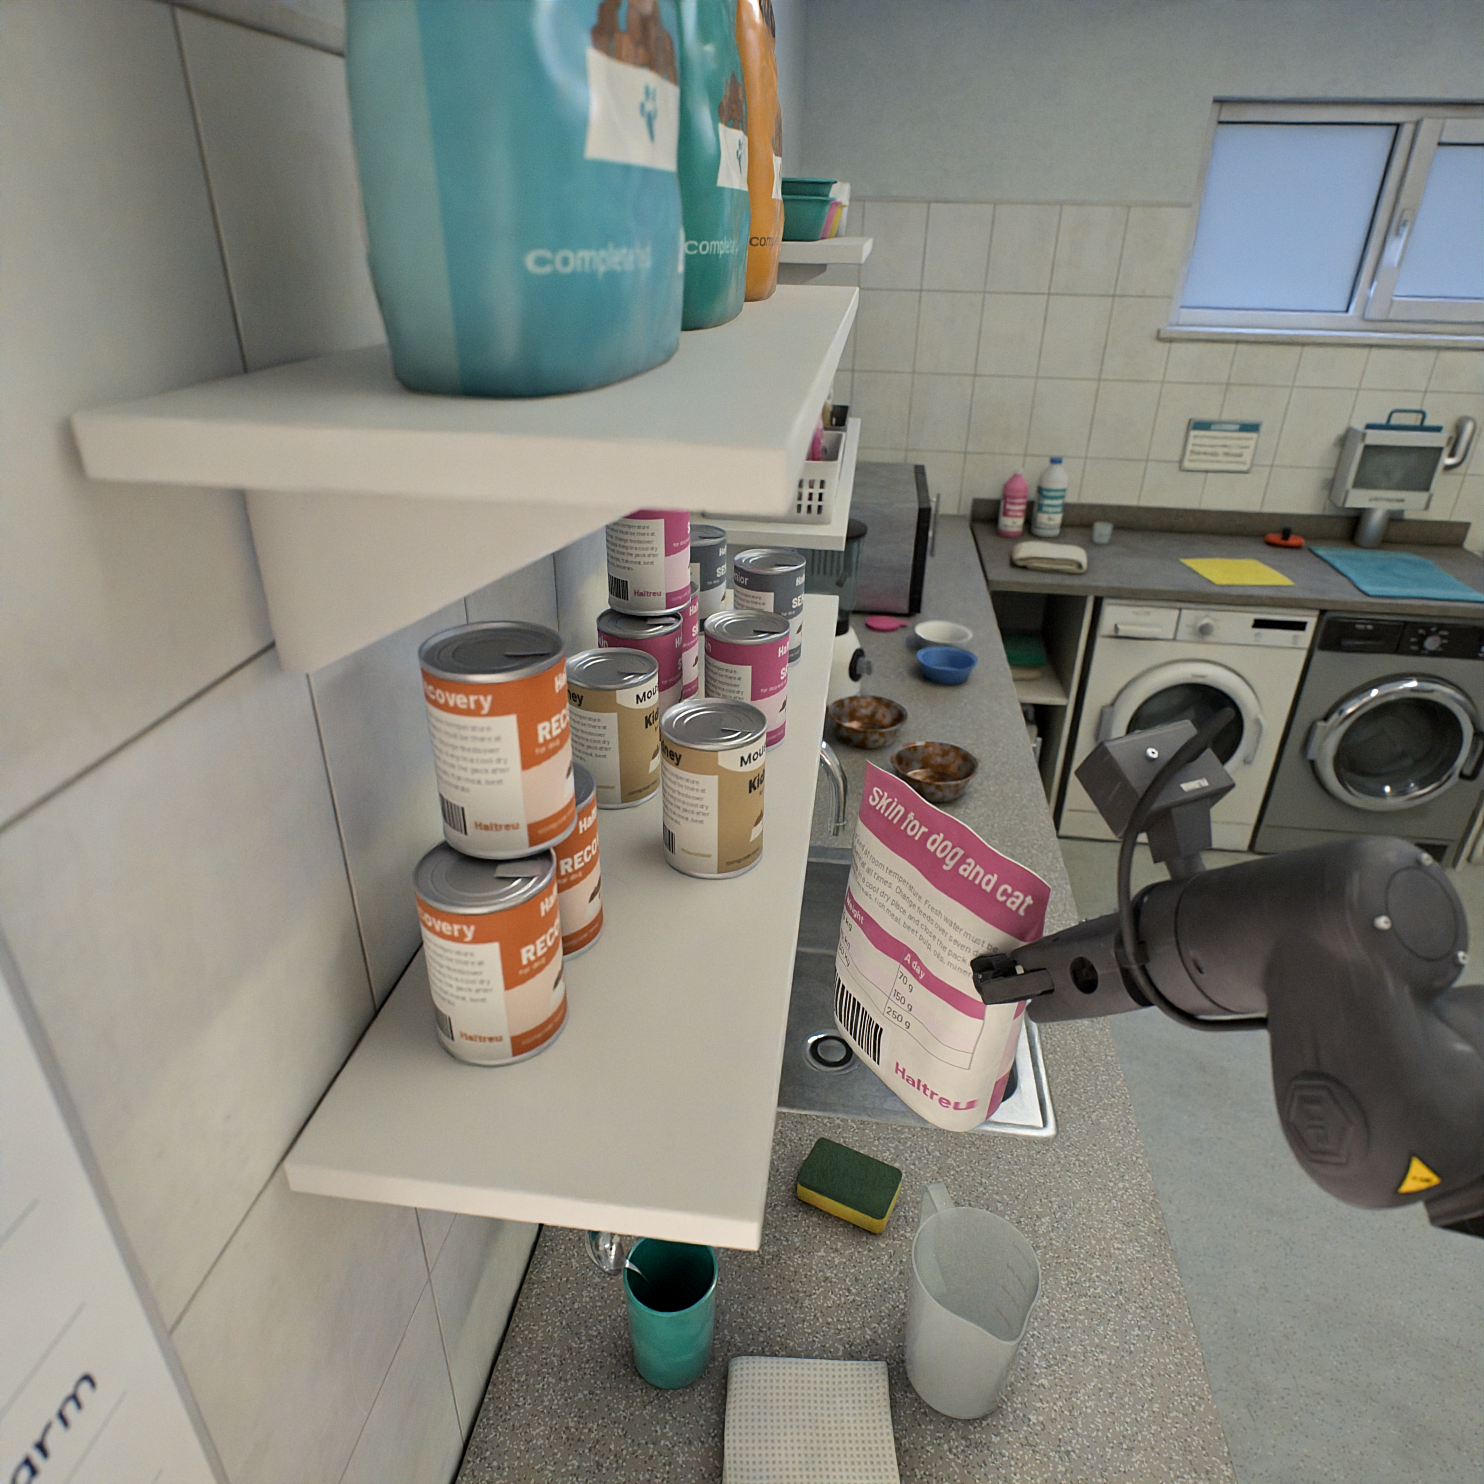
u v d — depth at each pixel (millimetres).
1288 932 440
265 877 470
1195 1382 860
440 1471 763
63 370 331
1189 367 3162
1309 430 3202
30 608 325
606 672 772
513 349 358
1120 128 2898
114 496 358
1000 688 2151
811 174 3050
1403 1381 1748
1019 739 1938
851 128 2982
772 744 884
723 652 839
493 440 312
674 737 668
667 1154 500
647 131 390
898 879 745
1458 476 3209
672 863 721
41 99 315
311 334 475
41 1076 326
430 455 317
